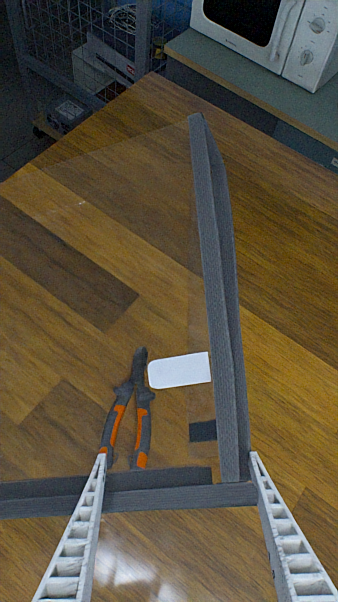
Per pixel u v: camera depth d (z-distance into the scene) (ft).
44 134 7.238
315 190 3.071
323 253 2.822
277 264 2.756
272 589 1.944
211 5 4.421
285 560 0.636
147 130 3.226
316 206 3.003
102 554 1.959
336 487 2.163
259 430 2.266
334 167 4.220
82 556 0.677
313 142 4.185
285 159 3.191
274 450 2.224
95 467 0.819
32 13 8.826
